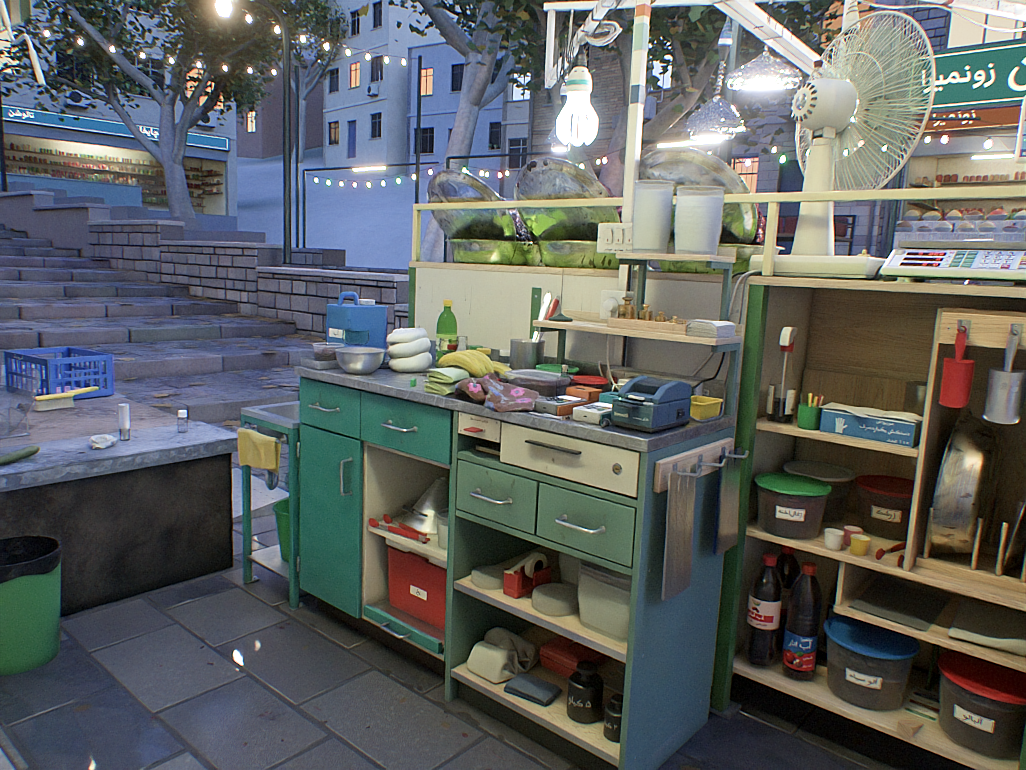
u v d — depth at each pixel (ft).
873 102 5.935
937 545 6.019
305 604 8.866
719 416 6.259
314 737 6.456
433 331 9.077
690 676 6.477
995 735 5.767
